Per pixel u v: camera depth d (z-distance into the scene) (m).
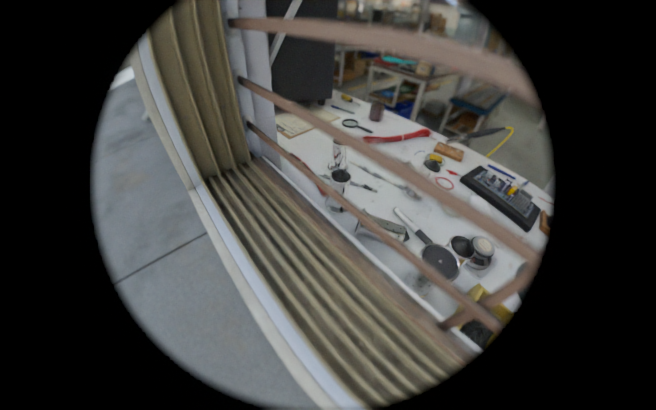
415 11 8.299
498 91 2.704
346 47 3.391
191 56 0.253
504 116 3.421
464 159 0.782
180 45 0.235
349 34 0.136
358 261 0.250
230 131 0.356
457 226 0.538
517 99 4.529
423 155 0.788
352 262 0.251
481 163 0.769
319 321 0.212
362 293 0.236
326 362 0.174
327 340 0.194
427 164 0.544
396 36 0.113
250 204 0.326
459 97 2.323
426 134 0.893
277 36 0.394
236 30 0.281
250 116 0.379
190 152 0.304
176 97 0.268
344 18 3.658
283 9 0.730
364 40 0.129
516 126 3.137
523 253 0.105
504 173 0.718
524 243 0.104
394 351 0.187
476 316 0.153
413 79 2.078
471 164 0.759
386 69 2.259
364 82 4.220
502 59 0.079
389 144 0.836
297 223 0.308
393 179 0.674
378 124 0.967
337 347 0.194
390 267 0.450
